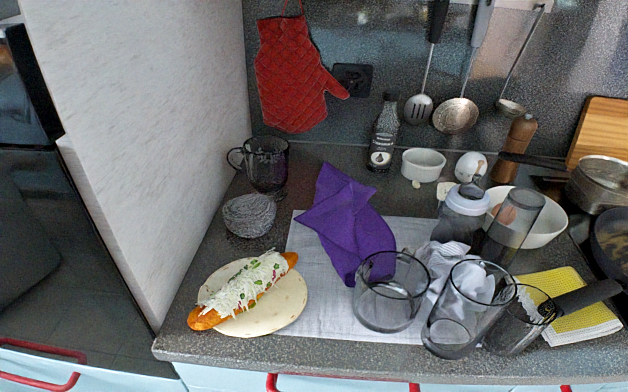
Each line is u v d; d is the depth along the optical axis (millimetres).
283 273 530
